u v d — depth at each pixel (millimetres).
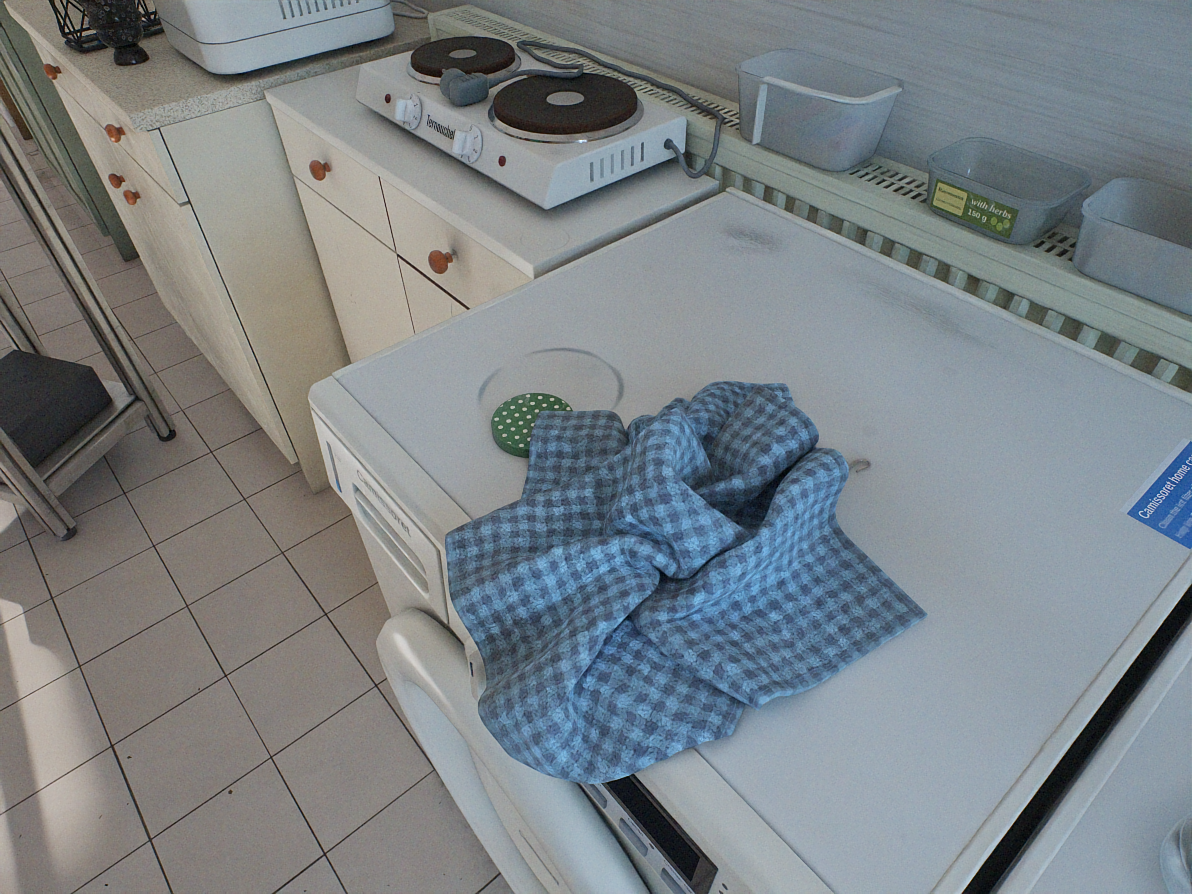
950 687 461
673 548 498
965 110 784
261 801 1251
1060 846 397
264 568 1588
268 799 1253
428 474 600
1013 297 736
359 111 1121
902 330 717
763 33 923
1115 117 687
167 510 1708
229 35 1146
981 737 439
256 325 1417
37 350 1804
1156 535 540
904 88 822
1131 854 393
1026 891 382
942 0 752
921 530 547
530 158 863
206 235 1272
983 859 393
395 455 613
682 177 947
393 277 1154
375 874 1170
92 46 1309
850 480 583
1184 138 656
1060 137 729
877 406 642
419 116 994
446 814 1231
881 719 448
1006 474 584
